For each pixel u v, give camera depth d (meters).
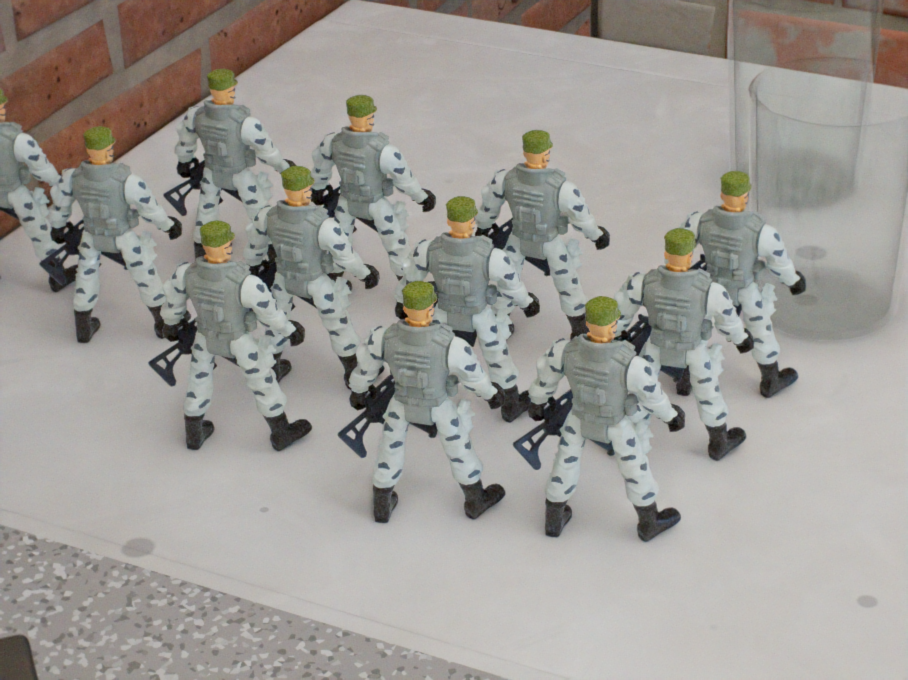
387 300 0.892
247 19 1.124
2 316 0.890
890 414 0.802
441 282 0.768
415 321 0.705
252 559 0.732
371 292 0.899
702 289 0.732
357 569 0.725
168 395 0.830
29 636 0.602
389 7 1.192
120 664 0.590
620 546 0.733
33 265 0.930
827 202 0.961
